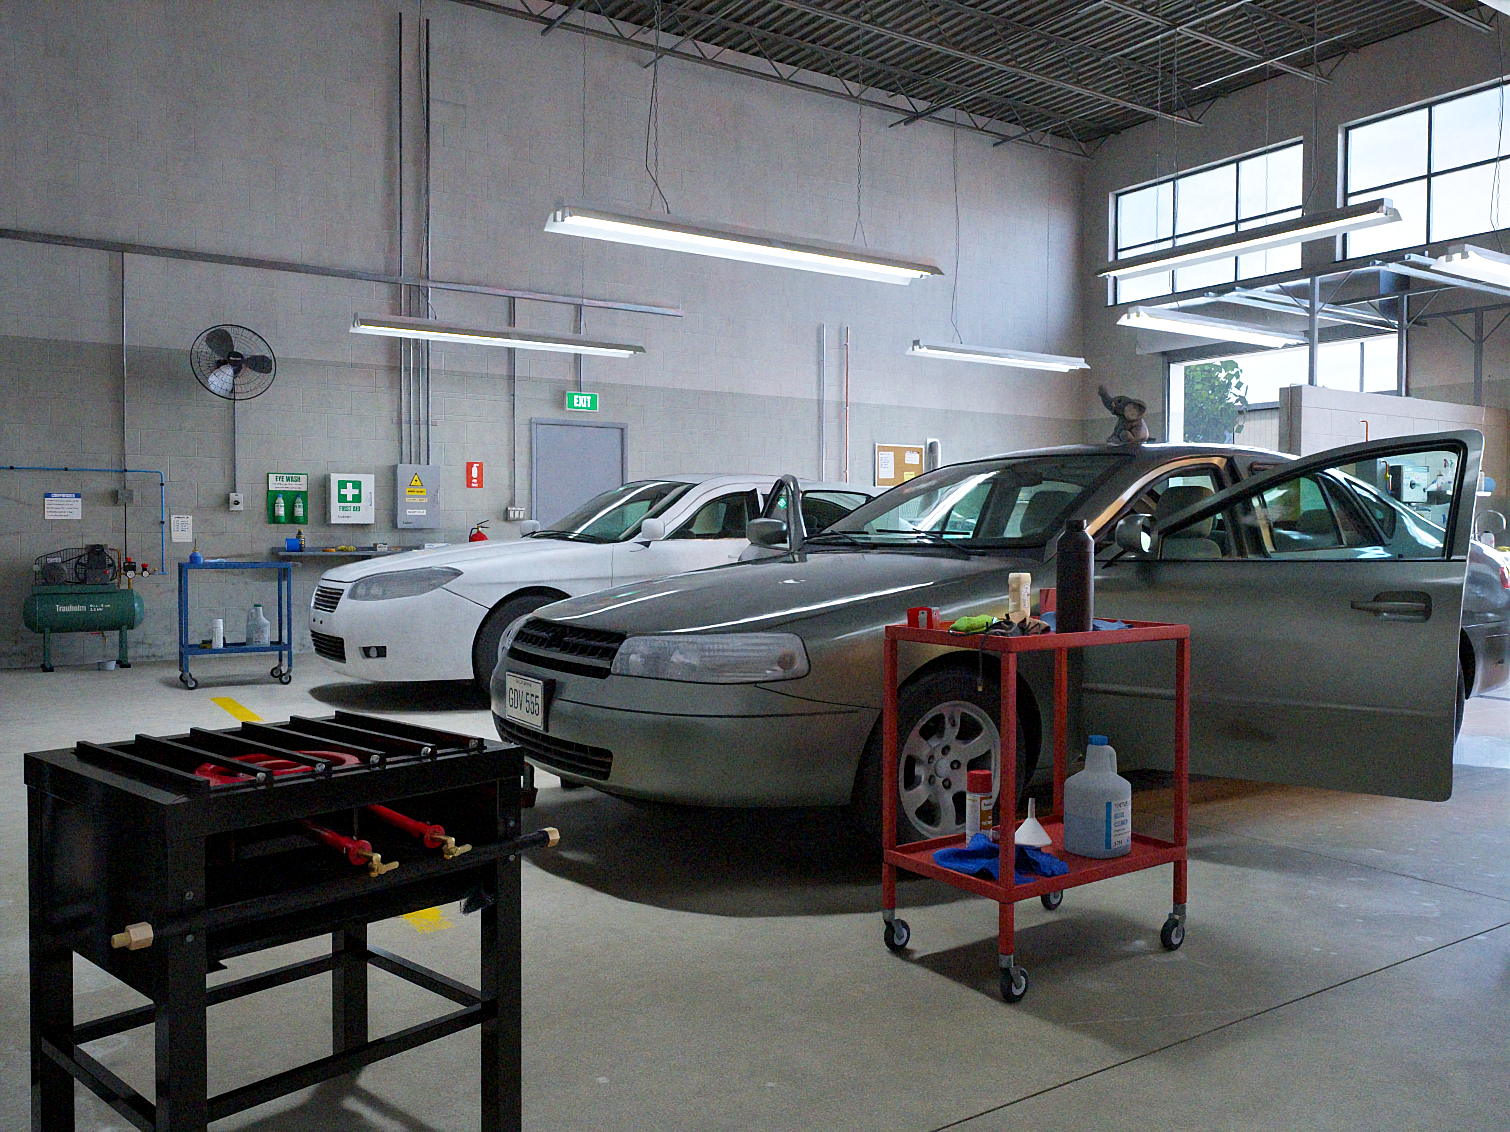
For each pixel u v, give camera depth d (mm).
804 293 12883
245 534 9848
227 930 1798
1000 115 14219
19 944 3026
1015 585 3120
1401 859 3864
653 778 3417
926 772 3667
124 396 9318
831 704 3415
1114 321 14861
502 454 11052
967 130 13413
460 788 2132
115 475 9318
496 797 1986
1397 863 3817
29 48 8940
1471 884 3592
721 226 6409
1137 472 4457
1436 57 11568
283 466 9999
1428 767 3389
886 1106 2193
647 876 3641
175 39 9478
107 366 9271
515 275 11080
